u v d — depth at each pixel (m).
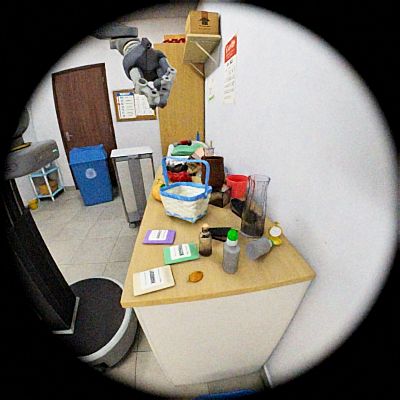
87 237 1.936
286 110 0.547
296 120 0.505
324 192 0.426
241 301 0.458
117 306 0.955
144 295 0.402
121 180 1.735
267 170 0.715
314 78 0.405
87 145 2.928
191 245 0.545
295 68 0.469
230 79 1.051
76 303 0.939
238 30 0.824
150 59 0.413
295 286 0.468
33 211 2.472
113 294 1.025
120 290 1.054
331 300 0.405
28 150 0.463
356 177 0.330
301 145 0.497
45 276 0.710
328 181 0.409
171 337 0.499
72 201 2.778
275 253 0.523
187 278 0.448
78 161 2.307
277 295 0.473
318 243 0.456
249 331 0.552
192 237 0.597
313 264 0.477
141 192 1.854
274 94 0.603
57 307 0.735
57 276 0.817
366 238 0.313
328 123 0.388
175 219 0.700
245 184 0.820
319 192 0.443
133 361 0.888
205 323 0.485
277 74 0.565
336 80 0.339
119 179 1.723
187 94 1.950
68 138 2.815
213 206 0.793
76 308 0.911
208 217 0.710
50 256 0.794
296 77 0.473
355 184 0.334
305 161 0.487
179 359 0.590
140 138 3.021
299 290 0.482
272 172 0.678
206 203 0.683
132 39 0.416
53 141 0.628
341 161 0.365
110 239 1.913
